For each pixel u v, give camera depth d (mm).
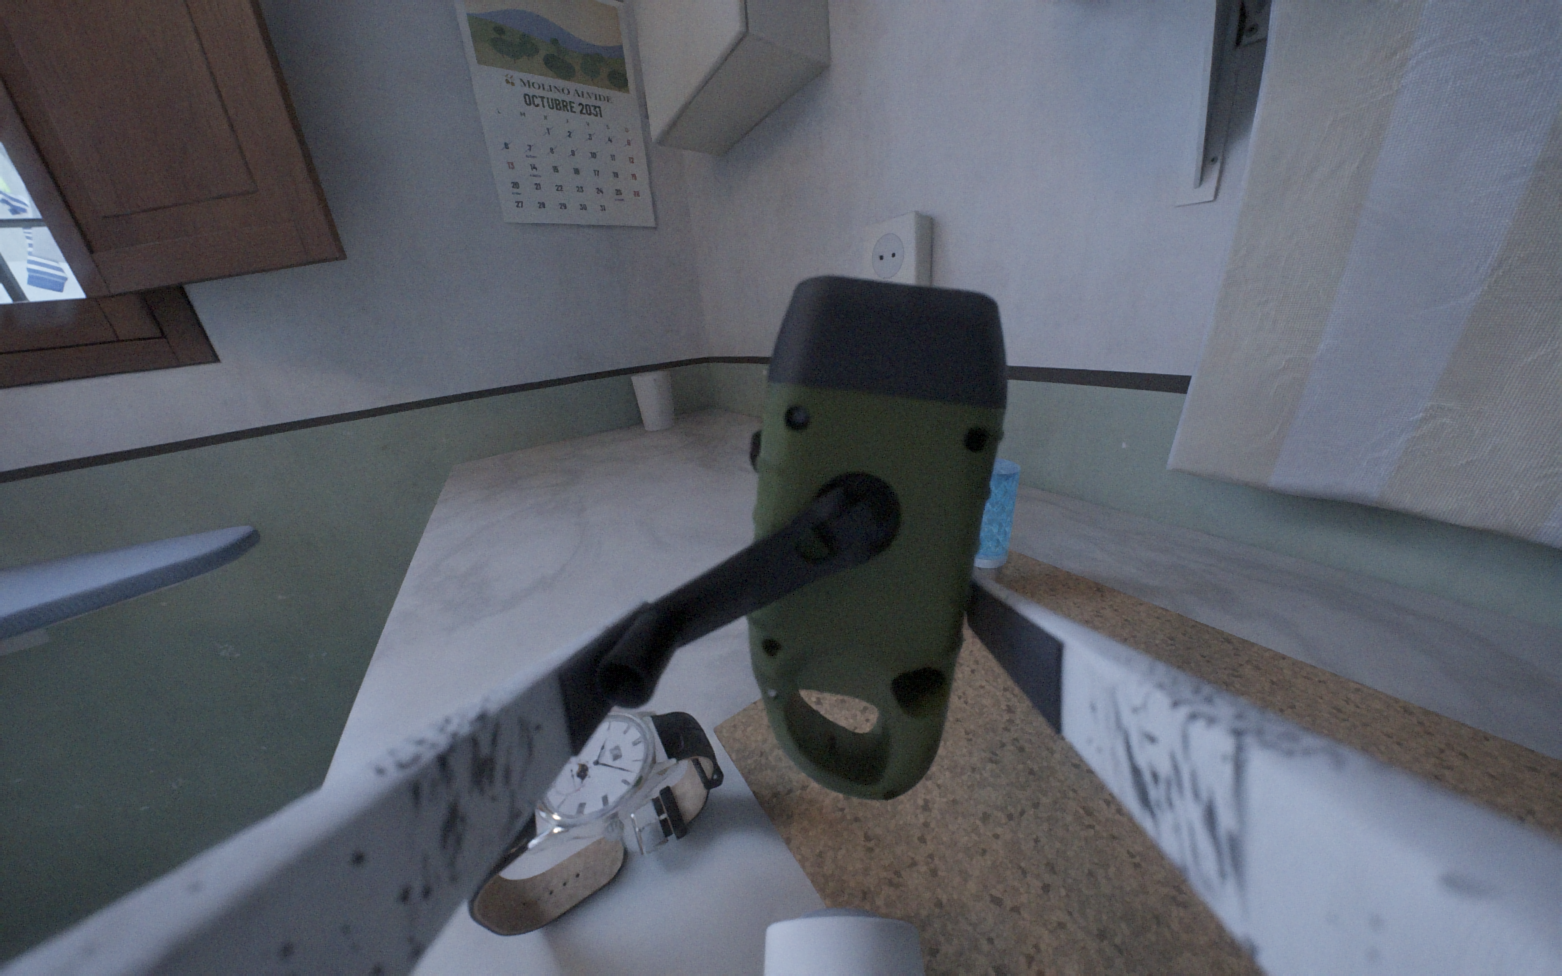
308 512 632
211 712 604
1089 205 325
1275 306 216
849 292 70
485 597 319
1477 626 194
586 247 793
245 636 613
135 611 525
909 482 74
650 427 860
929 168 429
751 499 471
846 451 73
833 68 485
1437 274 168
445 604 313
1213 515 315
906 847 140
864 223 524
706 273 915
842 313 70
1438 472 185
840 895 128
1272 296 216
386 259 615
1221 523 311
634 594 312
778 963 86
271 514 603
